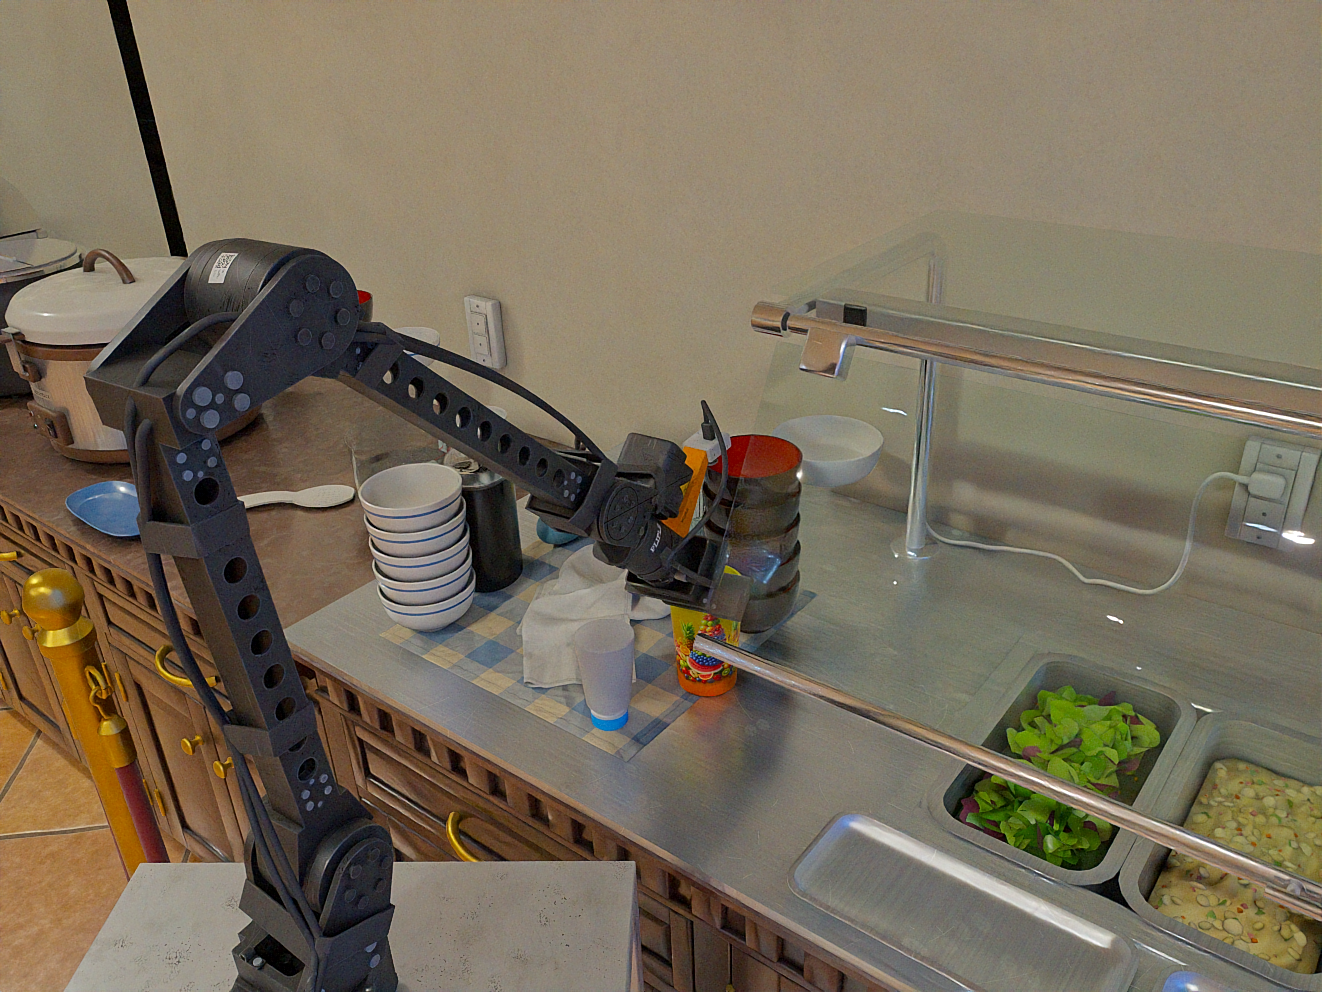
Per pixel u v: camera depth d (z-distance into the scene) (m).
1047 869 0.937
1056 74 1.178
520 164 1.722
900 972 0.859
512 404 1.965
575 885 0.930
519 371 1.918
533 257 1.785
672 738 1.118
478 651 1.265
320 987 0.711
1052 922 0.891
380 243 2.020
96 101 2.422
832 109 1.356
